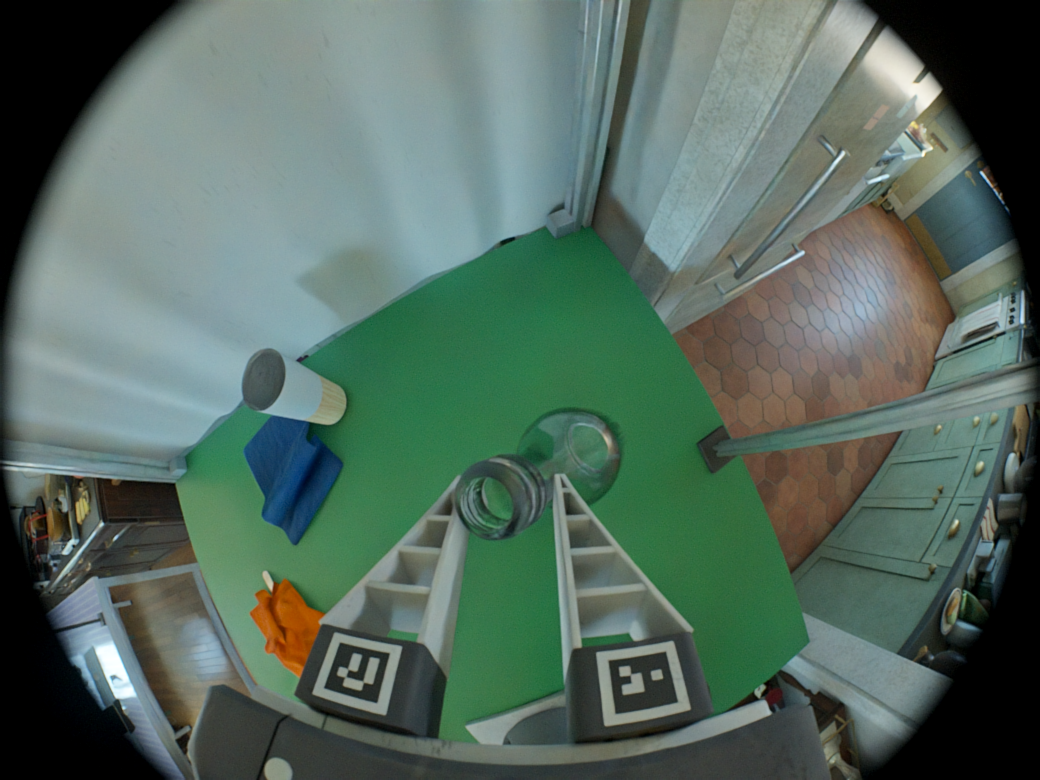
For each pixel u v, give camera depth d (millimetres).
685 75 286
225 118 162
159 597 1250
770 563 462
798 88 178
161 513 818
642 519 499
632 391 542
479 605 481
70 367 189
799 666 572
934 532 535
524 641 464
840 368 1396
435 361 568
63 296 135
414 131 310
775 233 526
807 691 493
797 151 338
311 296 470
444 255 563
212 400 502
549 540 500
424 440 541
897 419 159
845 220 1627
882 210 1671
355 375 571
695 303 1036
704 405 531
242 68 131
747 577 461
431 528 108
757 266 999
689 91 303
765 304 1493
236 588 489
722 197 384
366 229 419
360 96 235
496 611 478
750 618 441
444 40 211
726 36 180
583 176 464
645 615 77
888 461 1130
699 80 275
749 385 1409
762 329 1467
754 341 1453
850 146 353
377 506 522
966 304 1218
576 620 68
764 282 1521
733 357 1441
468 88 286
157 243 211
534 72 289
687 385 540
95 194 108
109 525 548
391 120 282
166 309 281
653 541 490
